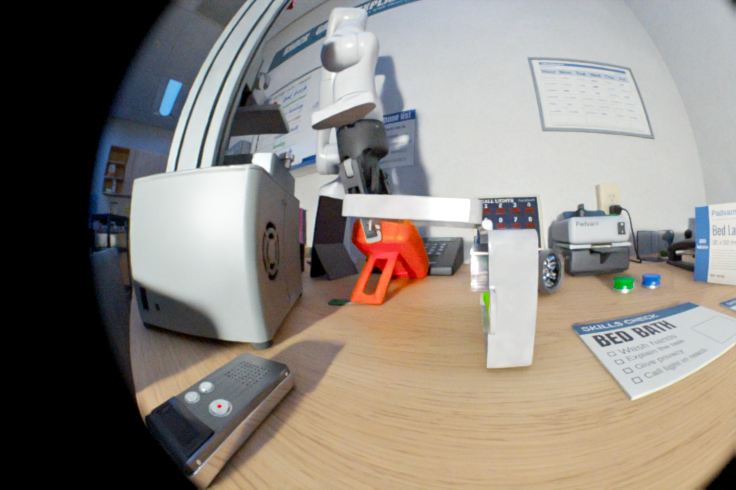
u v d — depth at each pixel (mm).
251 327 101
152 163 1035
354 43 261
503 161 669
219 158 108
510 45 664
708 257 171
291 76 939
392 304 248
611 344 114
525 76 653
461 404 85
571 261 360
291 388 77
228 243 98
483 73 686
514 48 661
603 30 568
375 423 68
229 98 98
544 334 155
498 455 51
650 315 139
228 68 91
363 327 176
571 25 603
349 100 228
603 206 562
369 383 98
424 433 65
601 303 204
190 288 78
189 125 79
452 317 208
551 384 92
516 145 661
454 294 294
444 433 65
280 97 927
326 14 932
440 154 713
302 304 219
